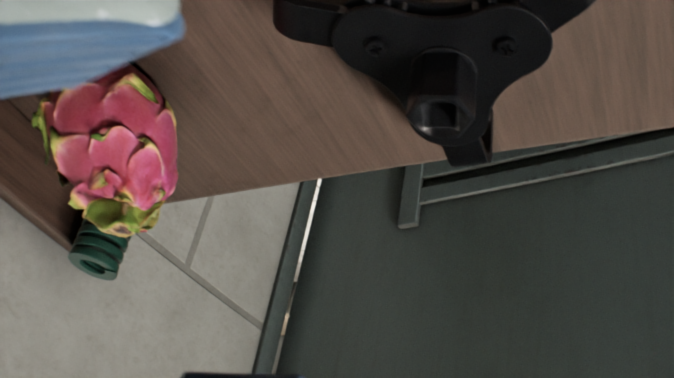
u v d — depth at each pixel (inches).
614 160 21.30
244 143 14.01
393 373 21.88
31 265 15.00
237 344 23.39
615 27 9.12
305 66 11.48
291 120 12.98
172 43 11.46
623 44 9.38
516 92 11.01
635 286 18.25
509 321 20.43
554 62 10.15
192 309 21.27
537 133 11.86
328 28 8.24
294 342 25.59
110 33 2.07
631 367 16.71
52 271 15.70
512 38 7.57
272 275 26.39
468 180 25.09
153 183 10.57
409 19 7.69
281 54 11.30
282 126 13.22
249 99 12.61
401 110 12.09
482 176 24.77
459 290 22.46
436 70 7.81
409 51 8.18
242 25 10.79
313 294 26.67
